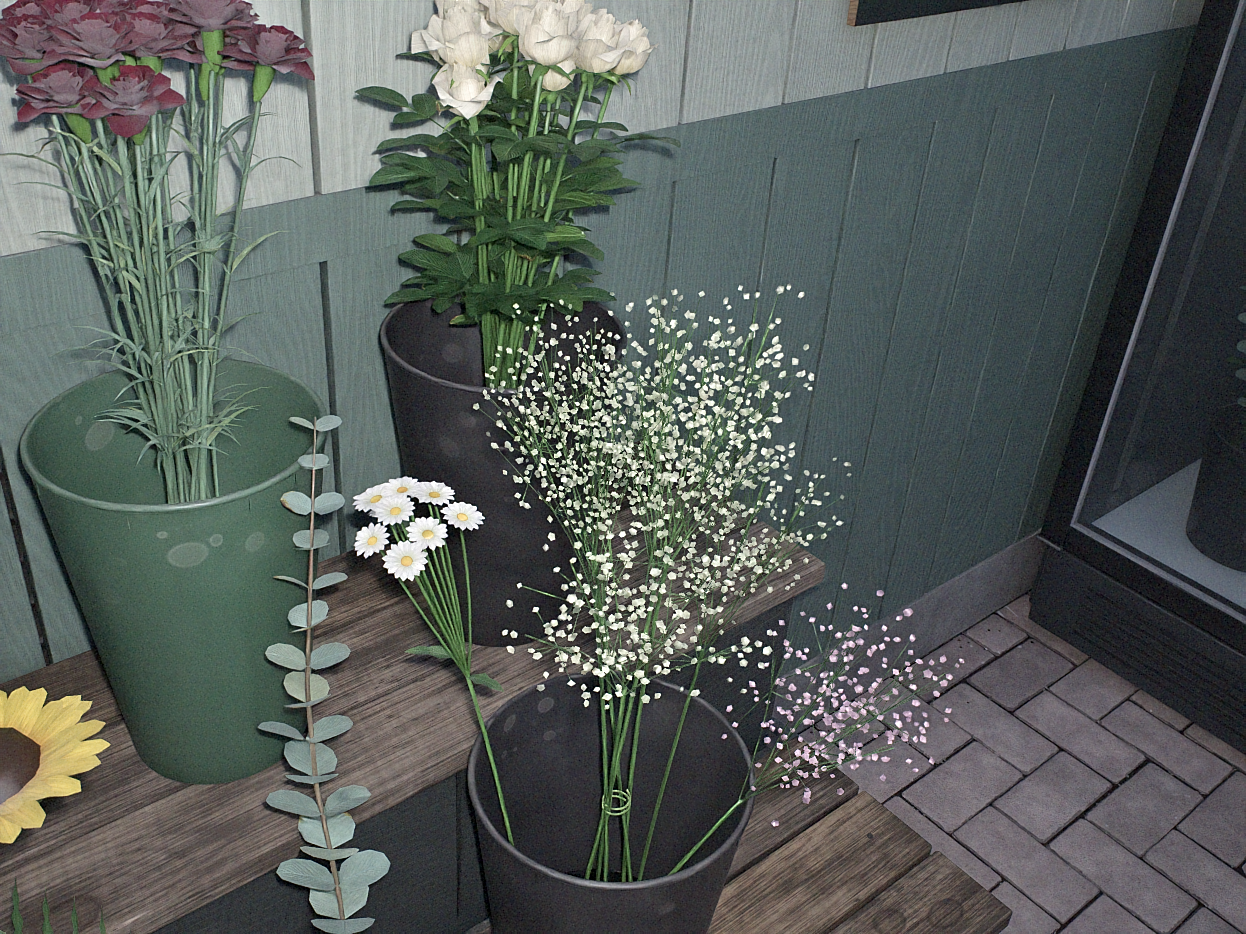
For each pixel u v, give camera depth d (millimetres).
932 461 1965
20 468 979
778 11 1288
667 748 1053
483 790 975
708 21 1232
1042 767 2070
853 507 1868
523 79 932
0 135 858
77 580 856
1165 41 1828
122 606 845
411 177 863
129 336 988
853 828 1285
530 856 1091
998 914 1206
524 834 1073
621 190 1257
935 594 2202
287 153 1003
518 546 1048
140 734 946
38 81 664
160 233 762
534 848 1091
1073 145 1799
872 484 1873
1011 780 2040
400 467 1237
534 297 978
